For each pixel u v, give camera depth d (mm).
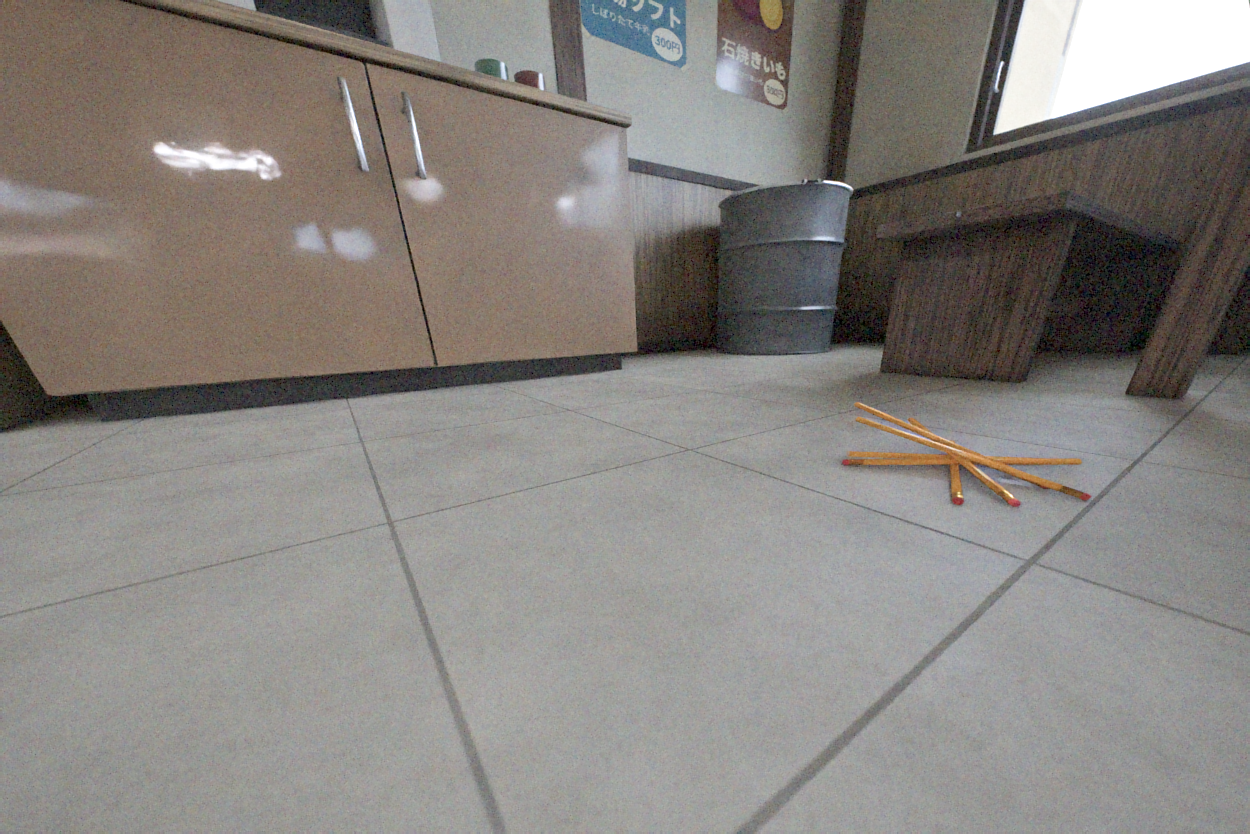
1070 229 755
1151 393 694
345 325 845
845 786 136
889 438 511
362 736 158
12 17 552
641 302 1770
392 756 150
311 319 813
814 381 963
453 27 1170
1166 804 129
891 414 631
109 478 451
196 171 677
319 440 579
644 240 1690
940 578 241
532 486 394
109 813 135
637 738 154
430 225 872
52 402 852
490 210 924
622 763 146
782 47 1767
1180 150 1285
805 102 1923
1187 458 416
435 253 892
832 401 737
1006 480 376
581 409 732
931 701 165
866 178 1984
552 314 1072
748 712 163
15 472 480
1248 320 1197
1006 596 224
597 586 243
